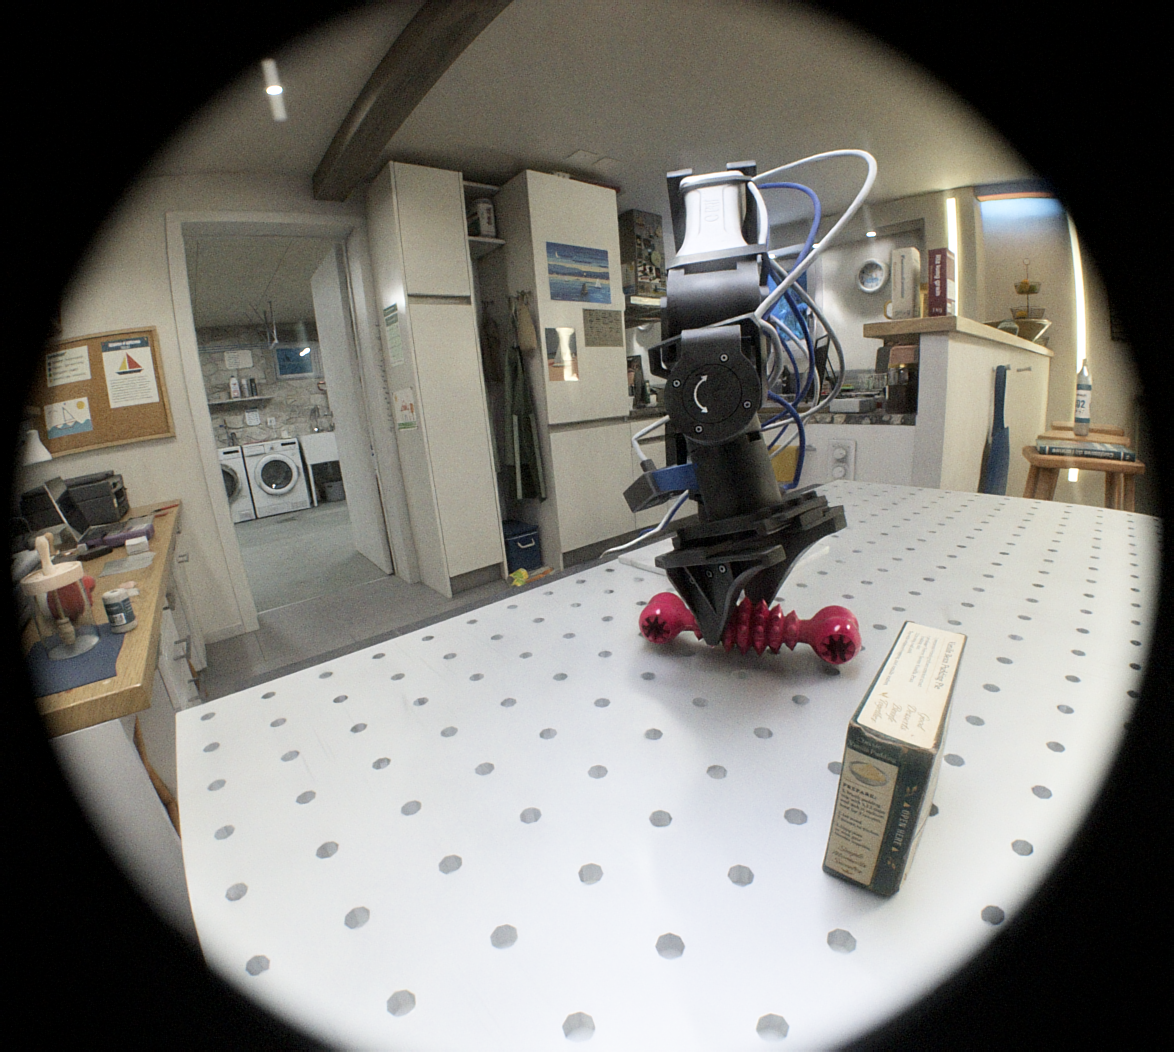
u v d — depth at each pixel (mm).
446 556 2664
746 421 293
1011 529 672
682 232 489
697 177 470
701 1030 157
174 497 2171
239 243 2999
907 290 1309
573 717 357
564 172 2636
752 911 204
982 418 1627
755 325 310
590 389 2896
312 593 2964
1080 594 452
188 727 364
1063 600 445
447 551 2662
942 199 2933
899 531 710
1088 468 1198
